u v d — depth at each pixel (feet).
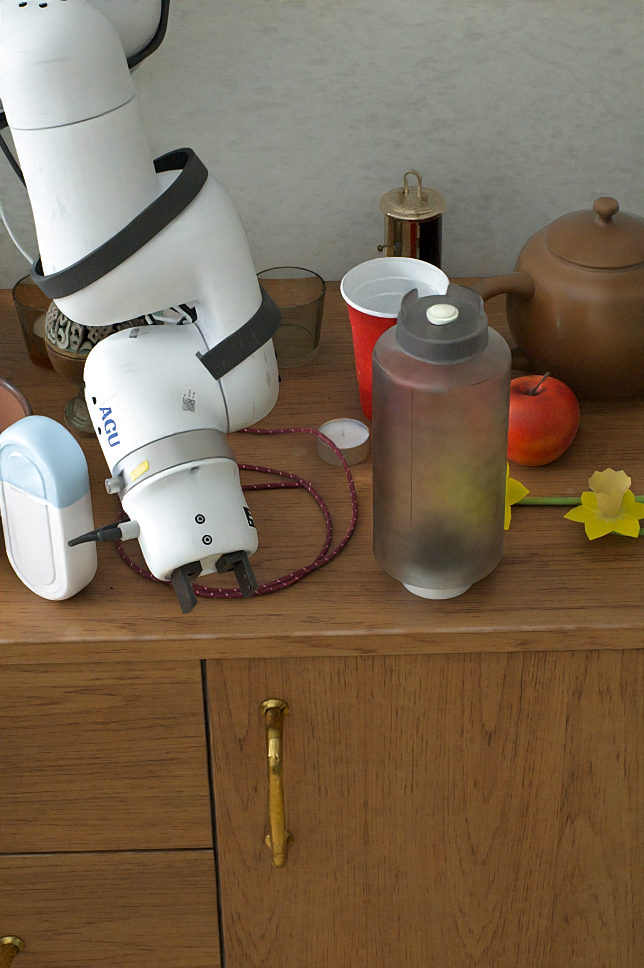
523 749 4.880
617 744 4.877
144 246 4.243
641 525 4.887
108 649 4.620
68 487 4.479
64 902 5.158
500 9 5.317
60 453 4.458
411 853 5.079
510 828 5.035
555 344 5.121
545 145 5.548
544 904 5.196
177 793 4.943
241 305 4.351
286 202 5.634
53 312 5.044
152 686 4.741
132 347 4.399
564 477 5.039
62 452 4.462
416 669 4.726
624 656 4.715
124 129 4.180
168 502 4.333
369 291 5.174
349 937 5.254
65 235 4.226
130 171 4.205
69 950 5.262
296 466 5.091
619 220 5.148
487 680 4.750
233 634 4.608
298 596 4.704
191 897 5.156
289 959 5.299
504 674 4.740
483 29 5.348
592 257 5.067
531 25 5.344
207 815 4.988
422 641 4.625
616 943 5.287
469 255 5.743
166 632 4.614
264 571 4.776
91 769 4.891
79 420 5.211
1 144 4.392
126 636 4.608
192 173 4.274
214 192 4.317
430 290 5.146
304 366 5.434
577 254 5.081
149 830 5.015
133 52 4.560
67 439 4.481
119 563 4.807
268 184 5.601
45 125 4.130
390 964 5.318
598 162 5.581
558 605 4.665
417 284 5.167
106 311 4.299
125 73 4.185
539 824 5.029
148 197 4.246
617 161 5.580
